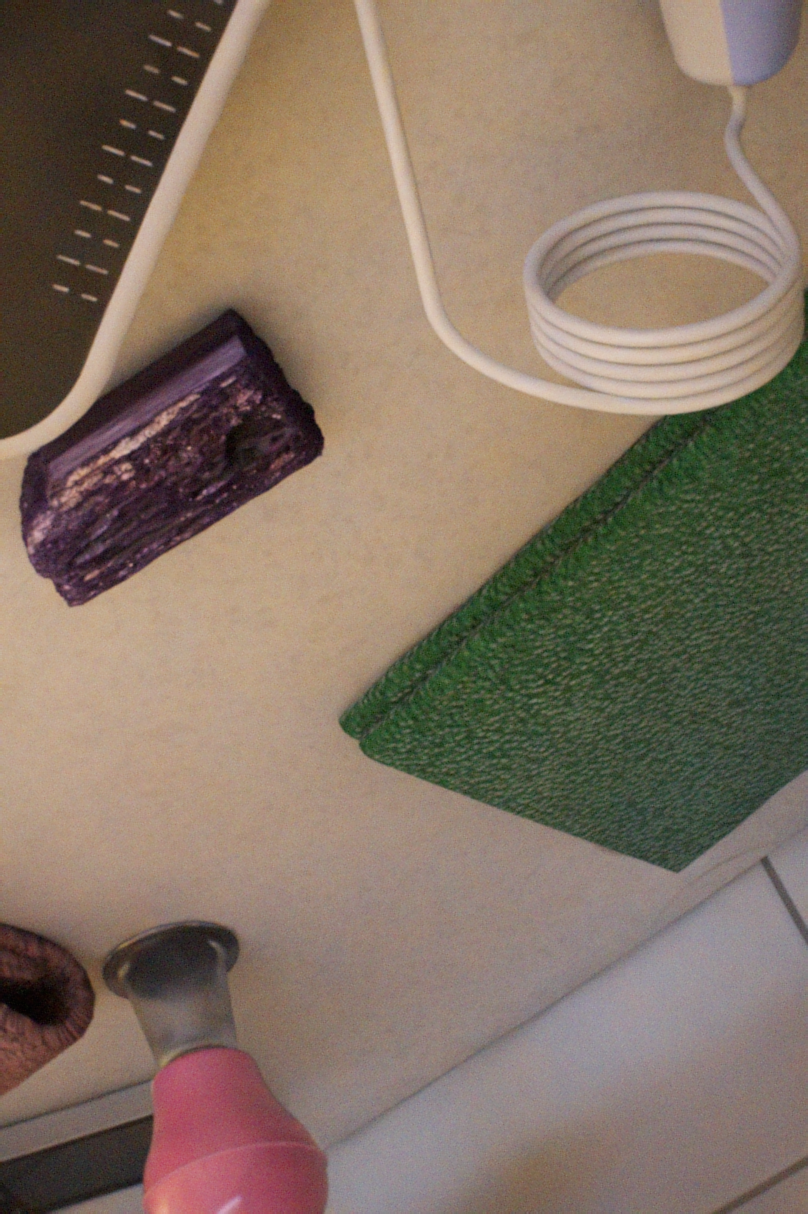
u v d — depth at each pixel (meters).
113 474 0.273
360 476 0.321
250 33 0.194
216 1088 0.387
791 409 0.329
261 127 0.253
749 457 0.336
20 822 0.367
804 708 0.422
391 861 0.433
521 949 0.499
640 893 0.498
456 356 0.305
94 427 0.269
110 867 0.392
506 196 0.281
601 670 0.376
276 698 0.364
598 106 0.272
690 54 0.240
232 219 0.265
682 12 0.233
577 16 0.256
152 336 0.278
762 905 0.512
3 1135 0.476
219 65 0.193
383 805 0.411
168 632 0.336
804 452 0.341
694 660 0.386
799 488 0.349
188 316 0.277
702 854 0.464
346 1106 0.548
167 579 0.324
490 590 0.354
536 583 0.349
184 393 0.264
